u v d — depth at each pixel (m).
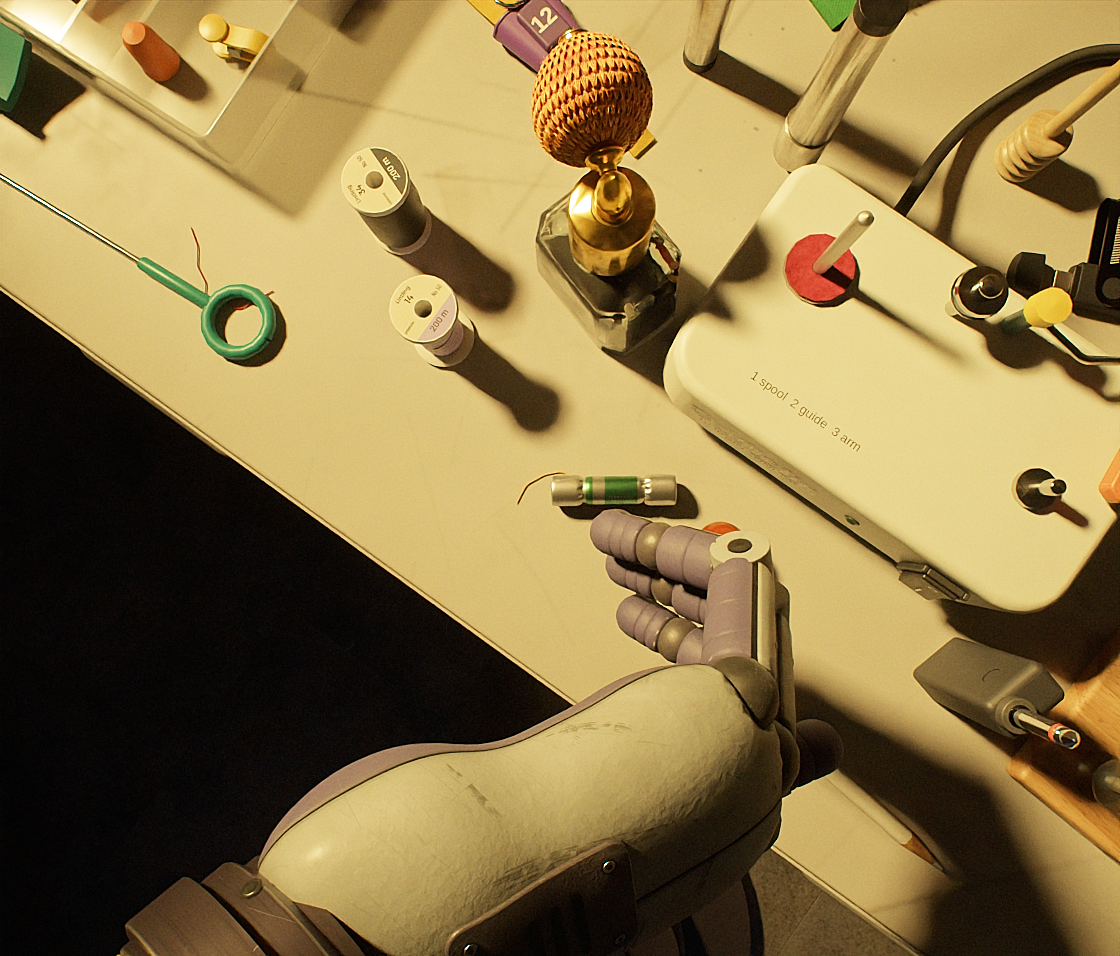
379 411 0.357
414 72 0.362
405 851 0.147
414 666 1.251
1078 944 0.339
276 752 1.253
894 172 0.354
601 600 0.351
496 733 1.243
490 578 0.353
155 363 0.361
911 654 0.346
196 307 0.362
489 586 0.353
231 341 0.360
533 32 0.343
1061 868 0.341
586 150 0.257
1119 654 0.330
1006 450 0.291
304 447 0.358
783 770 0.190
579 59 0.236
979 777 0.343
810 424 0.293
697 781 0.168
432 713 1.247
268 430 0.358
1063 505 0.289
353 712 1.251
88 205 0.365
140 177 0.365
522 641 0.351
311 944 0.137
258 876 0.148
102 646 1.268
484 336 0.357
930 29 0.356
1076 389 0.291
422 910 0.146
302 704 1.254
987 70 0.354
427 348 0.338
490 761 0.162
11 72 0.352
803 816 0.345
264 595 1.263
